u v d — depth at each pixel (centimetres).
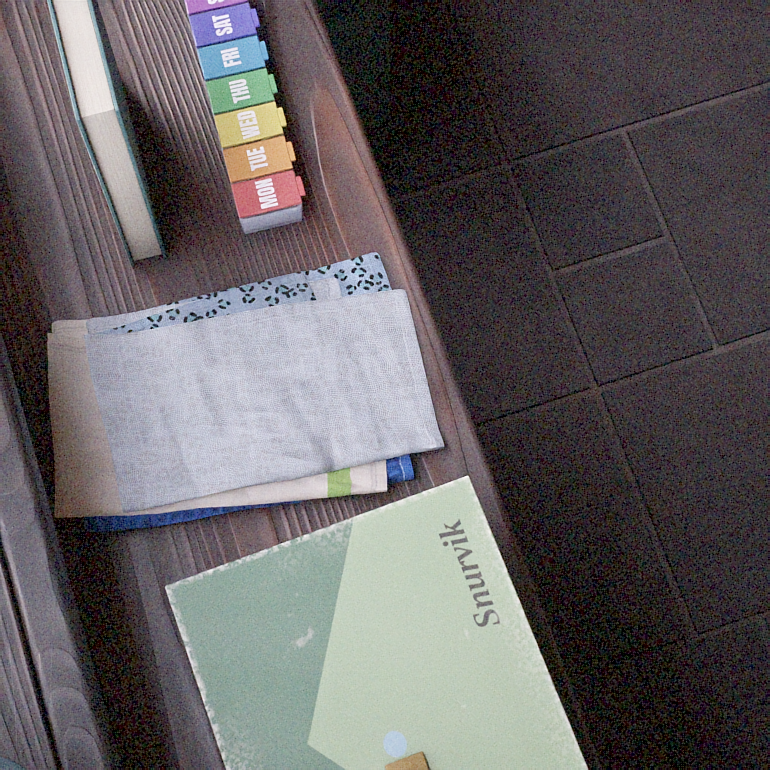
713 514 184.9
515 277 194.5
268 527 103.6
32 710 86.6
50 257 109.8
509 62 204.0
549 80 203.1
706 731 177.0
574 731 99.4
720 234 196.2
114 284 109.1
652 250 195.6
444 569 93.4
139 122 113.1
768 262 195.0
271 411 104.2
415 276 109.3
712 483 186.1
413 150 200.1
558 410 189.1
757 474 186.4
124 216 102.9
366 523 94.4
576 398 189.9
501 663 91.7
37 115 113.3
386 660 91.8
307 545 94.0
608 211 197.3
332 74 114.2
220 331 106.0
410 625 92.4
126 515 102.1
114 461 102.6
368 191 111.3
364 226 110.4
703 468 186.7
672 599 181.8
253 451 103.1
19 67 114.6
